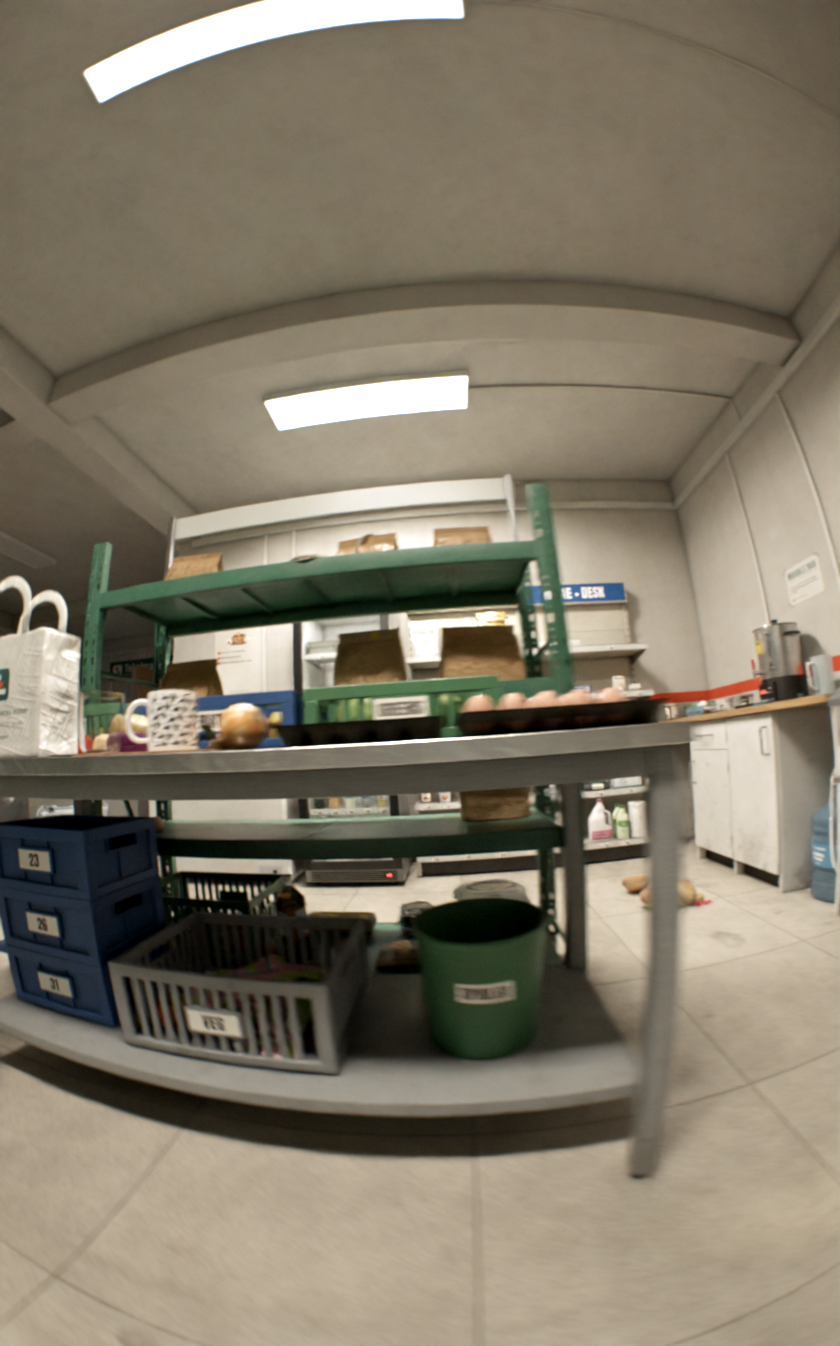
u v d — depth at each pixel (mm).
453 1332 239
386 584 1534
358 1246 430
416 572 1484
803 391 1704
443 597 1722
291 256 1463
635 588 3373
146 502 2936
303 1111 788
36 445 2275
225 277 1506
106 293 1392
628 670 3261
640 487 3456
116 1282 214
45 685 789
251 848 1236
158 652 1789
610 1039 745
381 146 962
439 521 3521
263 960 1033
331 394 2380
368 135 904
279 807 2735
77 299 1358
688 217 1159
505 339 2060
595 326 1746
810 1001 893
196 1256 348
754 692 2664
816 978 990
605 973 1354
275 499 3552
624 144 857
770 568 2357
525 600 1714
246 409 2453
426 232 1404
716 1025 933
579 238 1397
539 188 1157
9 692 783
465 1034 743
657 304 1615
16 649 792
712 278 1476
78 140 489
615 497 3459
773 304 1522
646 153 875
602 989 1252
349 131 875
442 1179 591
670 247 1355
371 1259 402
